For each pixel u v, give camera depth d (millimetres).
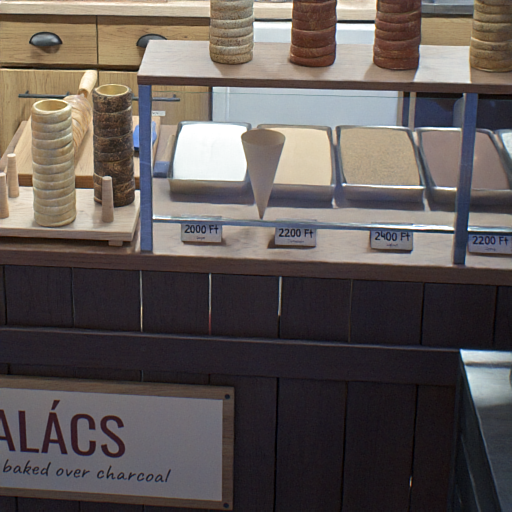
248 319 2047
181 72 1946
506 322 1992
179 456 2131
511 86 1871
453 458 1953
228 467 2127
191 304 2052
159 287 2049
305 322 2037
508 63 1919
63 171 2037
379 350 2020
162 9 3581
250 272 2016
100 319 2081
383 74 1922
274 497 2339
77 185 2280
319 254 2018
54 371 2126
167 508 2187
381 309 2012
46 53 3683
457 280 1977
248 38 1977
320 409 2086
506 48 1910
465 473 1869
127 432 2128
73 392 2116
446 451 2082
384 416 2074
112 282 2056
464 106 1896
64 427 2140
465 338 2011
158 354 2072
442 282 1982
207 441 2115
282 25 3535
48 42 3644
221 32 1969
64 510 2215
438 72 1927
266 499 2155
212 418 2099
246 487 2152
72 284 2082
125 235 2044
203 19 3591
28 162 2334
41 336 2088
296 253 2022
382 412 2072
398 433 2082
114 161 2106
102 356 2086
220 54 1981
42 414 2137
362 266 1989
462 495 1893
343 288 2009
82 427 2136
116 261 2039
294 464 2126
